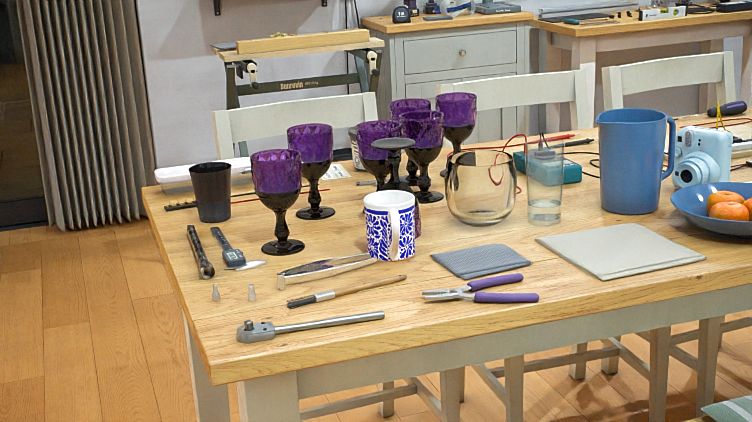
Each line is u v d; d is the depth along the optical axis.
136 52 4.148
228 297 1.505
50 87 4.027
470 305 1.432
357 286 1.498
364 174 2.120
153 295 3.521
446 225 1.775
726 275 1.523
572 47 4.241
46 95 4.119
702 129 1.848
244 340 1.346
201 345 1.356
